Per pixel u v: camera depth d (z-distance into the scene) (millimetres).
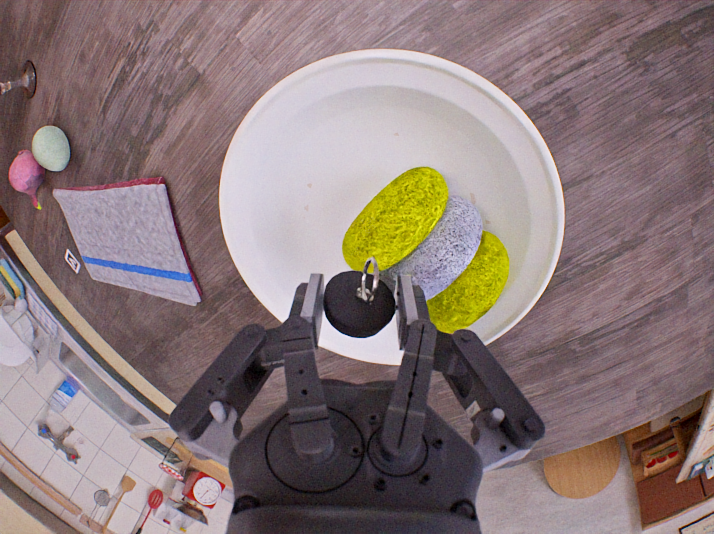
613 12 153
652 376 352
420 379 107
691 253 241
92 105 292
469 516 71
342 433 96
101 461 887
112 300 520
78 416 901
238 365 116
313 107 222
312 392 102
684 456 803
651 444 1078
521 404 101
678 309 282
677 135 188
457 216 212
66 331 624
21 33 225
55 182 382
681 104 171
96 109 295
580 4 160
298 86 204
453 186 271
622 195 238
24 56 250
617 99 194
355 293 170
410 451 82
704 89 151
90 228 395
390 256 209
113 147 323
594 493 1334
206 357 534
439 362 136
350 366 451
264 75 252
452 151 253
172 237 363
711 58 130
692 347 306
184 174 327
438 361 136
